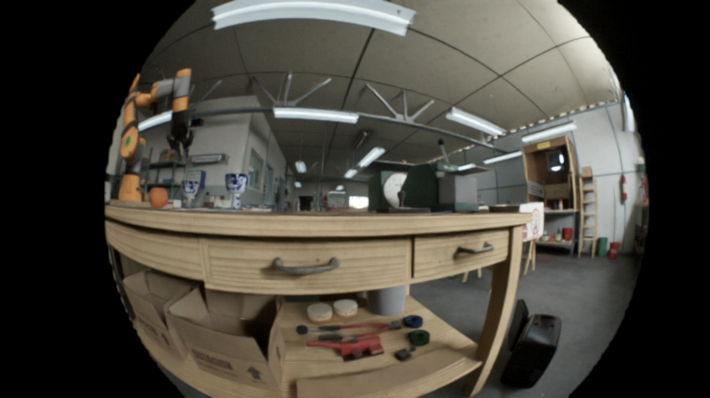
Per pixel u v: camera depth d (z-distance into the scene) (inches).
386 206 36.52
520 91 88.53
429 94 115.83
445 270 15.58
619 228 45.43
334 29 59.62
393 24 37.74
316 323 31.89
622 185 41.04
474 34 55.08
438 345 24.88
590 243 74.43
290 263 11.50
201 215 8.22
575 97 64.59
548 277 62.04
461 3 38.42
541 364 13.35
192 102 81.96
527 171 121.24
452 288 72.39
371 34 64.30
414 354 23.23
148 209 6.24
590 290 33.41
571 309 30.74
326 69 89.79
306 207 468.26
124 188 5.80
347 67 89.59
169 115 51.48
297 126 165.63
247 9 20.36
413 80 101.46
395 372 18.51
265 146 155.14
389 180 36.87
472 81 93.29
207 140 91.17
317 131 181.73
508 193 162.72
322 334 28.35
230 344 11.59
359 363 21.32
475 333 38.52
